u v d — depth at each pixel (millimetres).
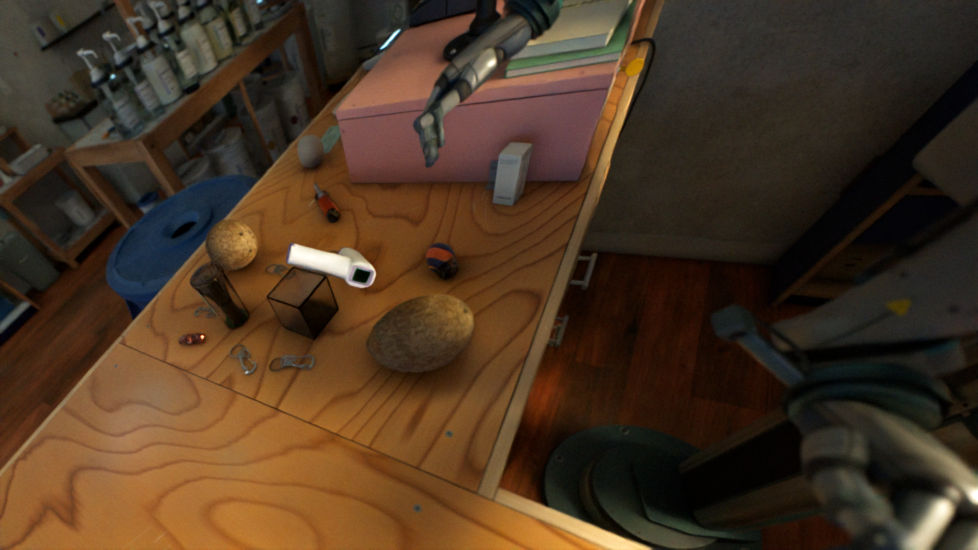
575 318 1510
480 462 396
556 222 545
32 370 2739
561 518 345
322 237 725
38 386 2590
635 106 1197
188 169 2208
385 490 414
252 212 879
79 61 3378
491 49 388
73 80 3057
